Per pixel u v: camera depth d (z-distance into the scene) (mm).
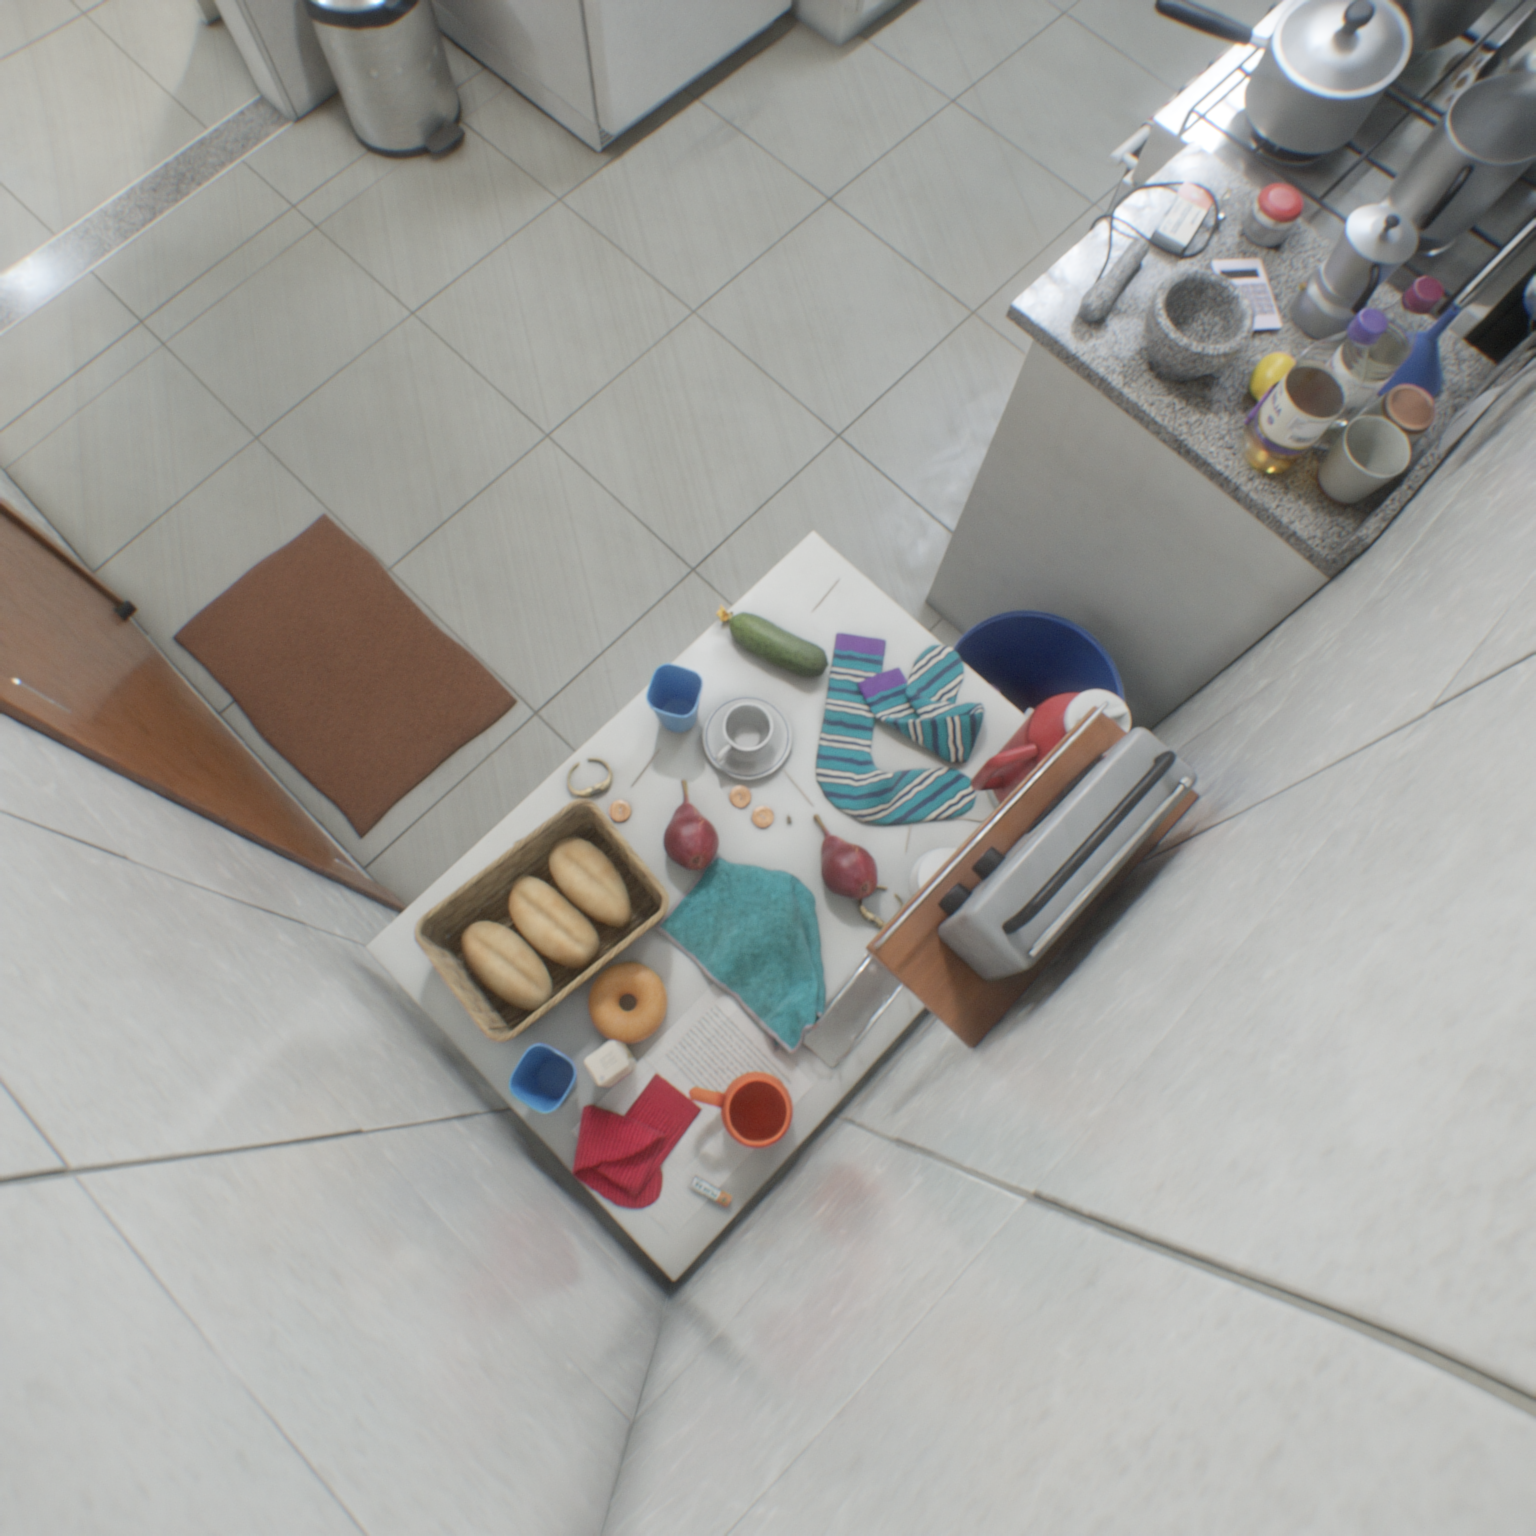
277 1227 580
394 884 2109
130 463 2352
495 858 1368
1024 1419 298
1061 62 2707
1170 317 1413
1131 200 1505
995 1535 260
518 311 2470
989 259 2529
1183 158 1529
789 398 2418
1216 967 497
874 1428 387
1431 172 1452
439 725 2190
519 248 2518
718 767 1390
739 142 2613
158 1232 475
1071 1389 290
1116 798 791
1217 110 1625
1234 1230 286
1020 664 2012
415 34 2316
